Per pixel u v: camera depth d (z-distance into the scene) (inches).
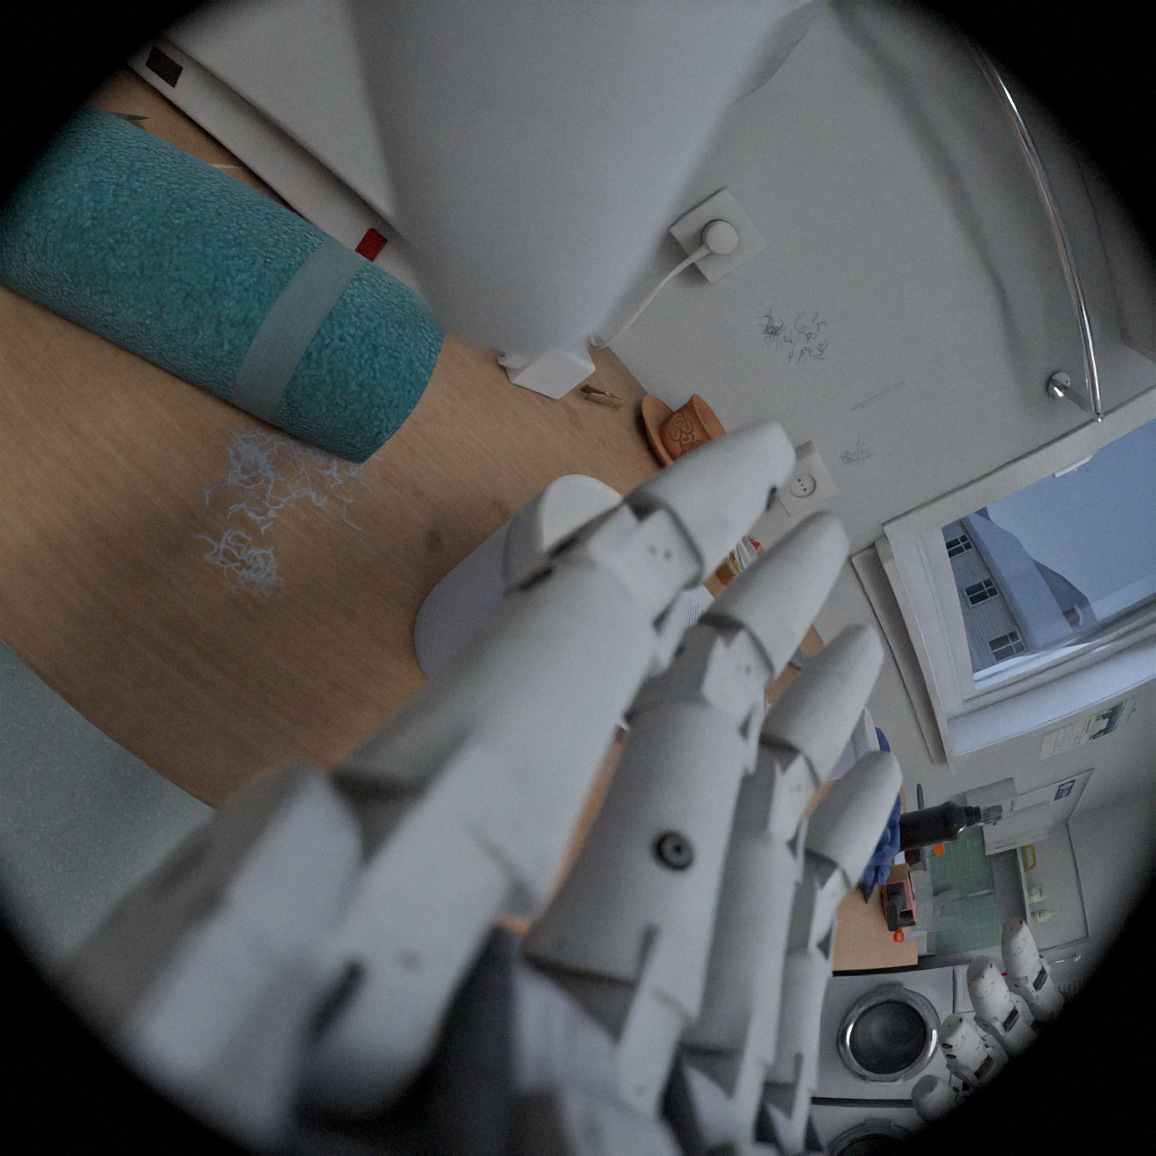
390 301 6.34
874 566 27.66
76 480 4.51
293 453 7.67
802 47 10.50
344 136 7.02
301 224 5.44
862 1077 37.88
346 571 7.71
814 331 19.53
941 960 55.61
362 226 9.21
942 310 16.52
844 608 31.34
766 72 9.36
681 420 20.20
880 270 16.44
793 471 23.73
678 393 23.79
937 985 42.64
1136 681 27.43
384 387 6.43
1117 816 44.61
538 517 5.78
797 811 2.18
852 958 17.97
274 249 4.96
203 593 5.67
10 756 16.62
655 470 20.12
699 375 22.80
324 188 8.53
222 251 4.46
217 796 4.76
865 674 2.58
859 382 20.54
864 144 12.73
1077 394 14.56
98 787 21.12
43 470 4.10
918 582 33.42
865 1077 37.55
